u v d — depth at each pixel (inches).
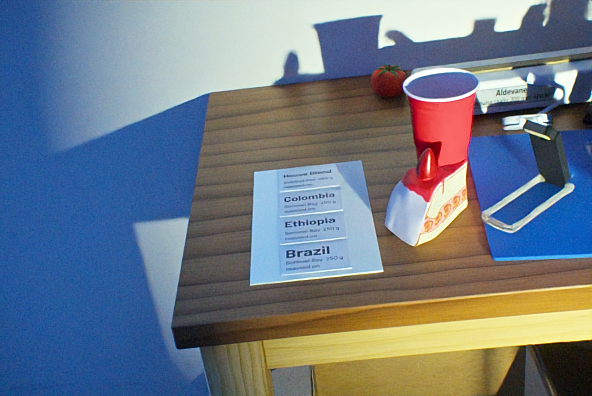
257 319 32.97
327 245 36.46
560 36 51.81
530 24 51.32
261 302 33.69
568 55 45.58
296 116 48.53
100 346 64.79
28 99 53.17
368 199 39.47
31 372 66.01
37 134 54.55
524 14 50.96
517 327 35.08
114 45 51.32
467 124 39.17
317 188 40.91
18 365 65.56
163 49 51.53
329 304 33.07
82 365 65.80
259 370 35.55
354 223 37.81
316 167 42.77
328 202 39.58
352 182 41.03
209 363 35.25
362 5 50.32
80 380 66.66
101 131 54.54
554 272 33.27
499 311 33.04
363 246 36.15
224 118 49.44
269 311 33.13
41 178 56.38
